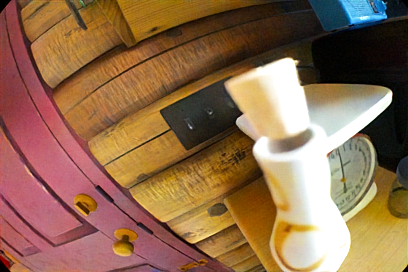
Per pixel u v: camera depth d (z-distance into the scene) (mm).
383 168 199
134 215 318
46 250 281
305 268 75
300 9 296
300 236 73
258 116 54
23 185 236
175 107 290
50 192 268
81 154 257
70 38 206
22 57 168
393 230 104
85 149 264
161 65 269
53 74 217
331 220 69
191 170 340
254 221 274
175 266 408
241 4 238
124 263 359
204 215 384
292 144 78
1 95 171
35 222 262
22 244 256
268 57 295
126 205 307
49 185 251
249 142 355
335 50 185
